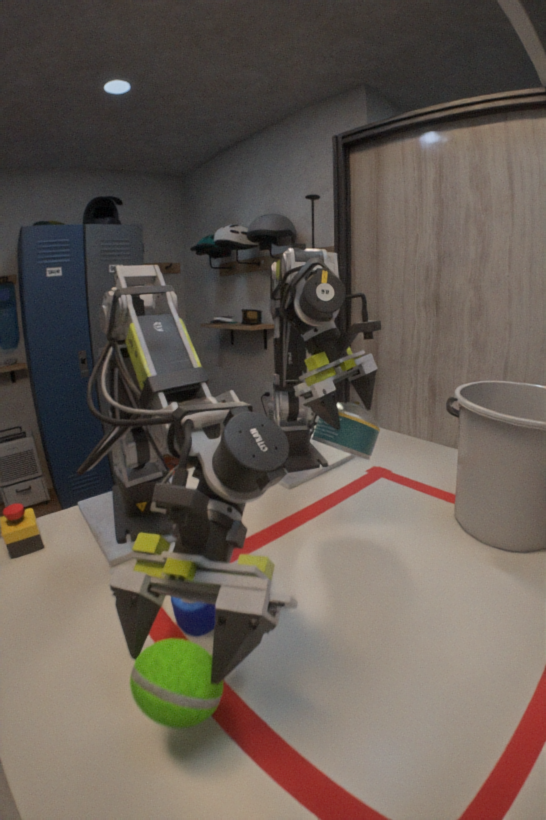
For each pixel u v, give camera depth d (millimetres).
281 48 1106
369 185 977
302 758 248
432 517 655
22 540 504
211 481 326
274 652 382
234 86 1405
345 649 384
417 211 893
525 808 150
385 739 264
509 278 764
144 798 188
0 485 1944
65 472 1991
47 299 1742
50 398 1862
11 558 492
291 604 271
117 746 238
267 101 1582
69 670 318
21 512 516
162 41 963
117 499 676
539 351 749
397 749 250
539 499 481
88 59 955
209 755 247
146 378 396
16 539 496
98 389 2067
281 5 823
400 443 1015
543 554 510
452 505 690
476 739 244
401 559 545
